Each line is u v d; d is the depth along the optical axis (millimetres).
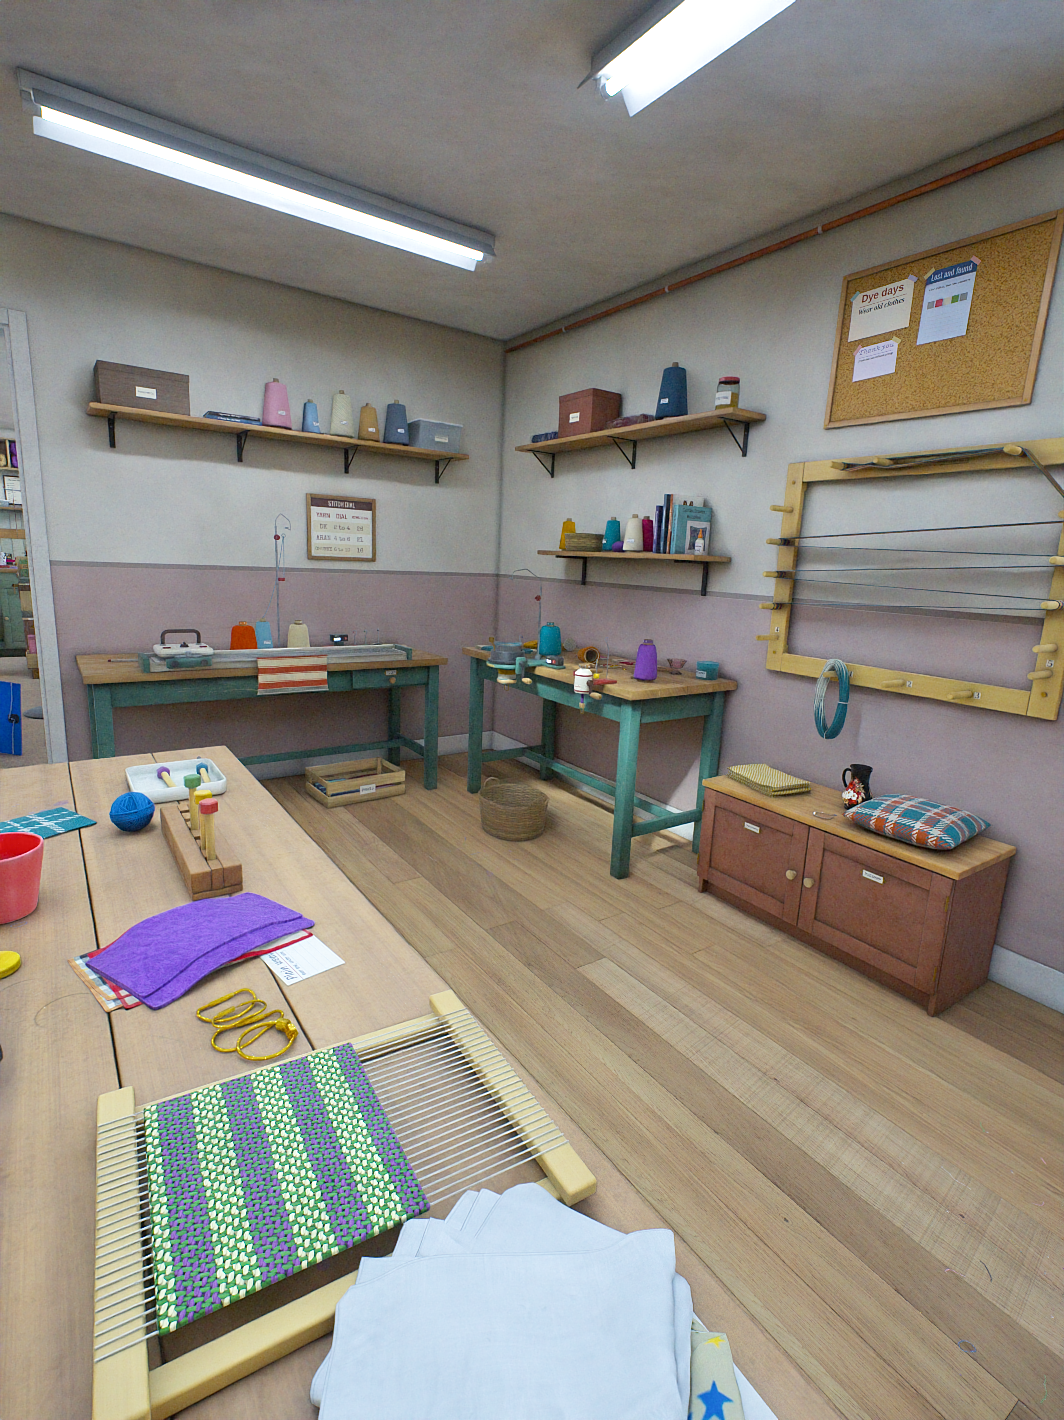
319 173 2413
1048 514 2026
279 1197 529
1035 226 1992
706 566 3045
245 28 1757
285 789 3710
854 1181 1483
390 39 1770
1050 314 1986
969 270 2135
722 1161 1517
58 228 2936
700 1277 518
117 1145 573
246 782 1548
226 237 2950
